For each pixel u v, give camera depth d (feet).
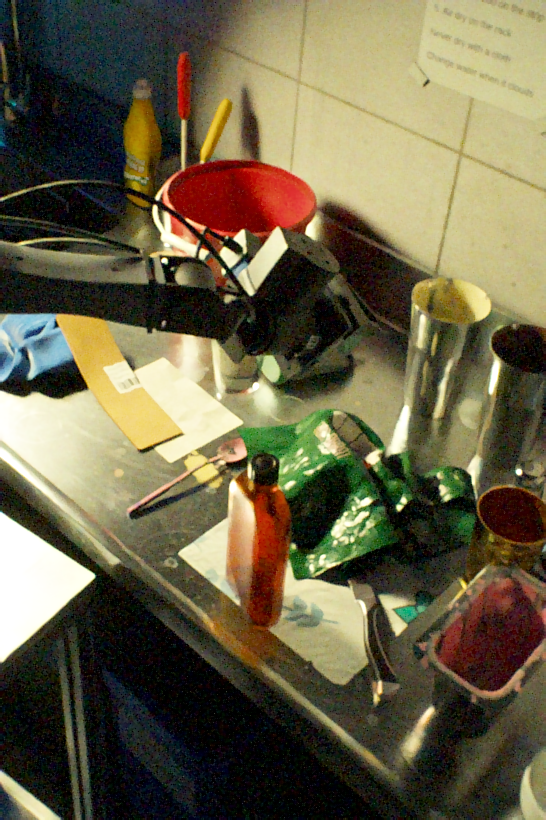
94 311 3.161
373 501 3.920
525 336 4.289
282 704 3.467
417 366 4.488
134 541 3.975
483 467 4.416
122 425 4.457
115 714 5.318
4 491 7.224
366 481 3.953
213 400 4.643
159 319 3.242
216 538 4.009
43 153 6.355
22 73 6.521
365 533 3.867
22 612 3.835
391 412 4.659
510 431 4.248
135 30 5.753
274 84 5.179
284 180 5.119
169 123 5.899
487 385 4.231
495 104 4.320
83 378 4.711
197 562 3.910
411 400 4.635
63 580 3.962
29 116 6.446
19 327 4.752
